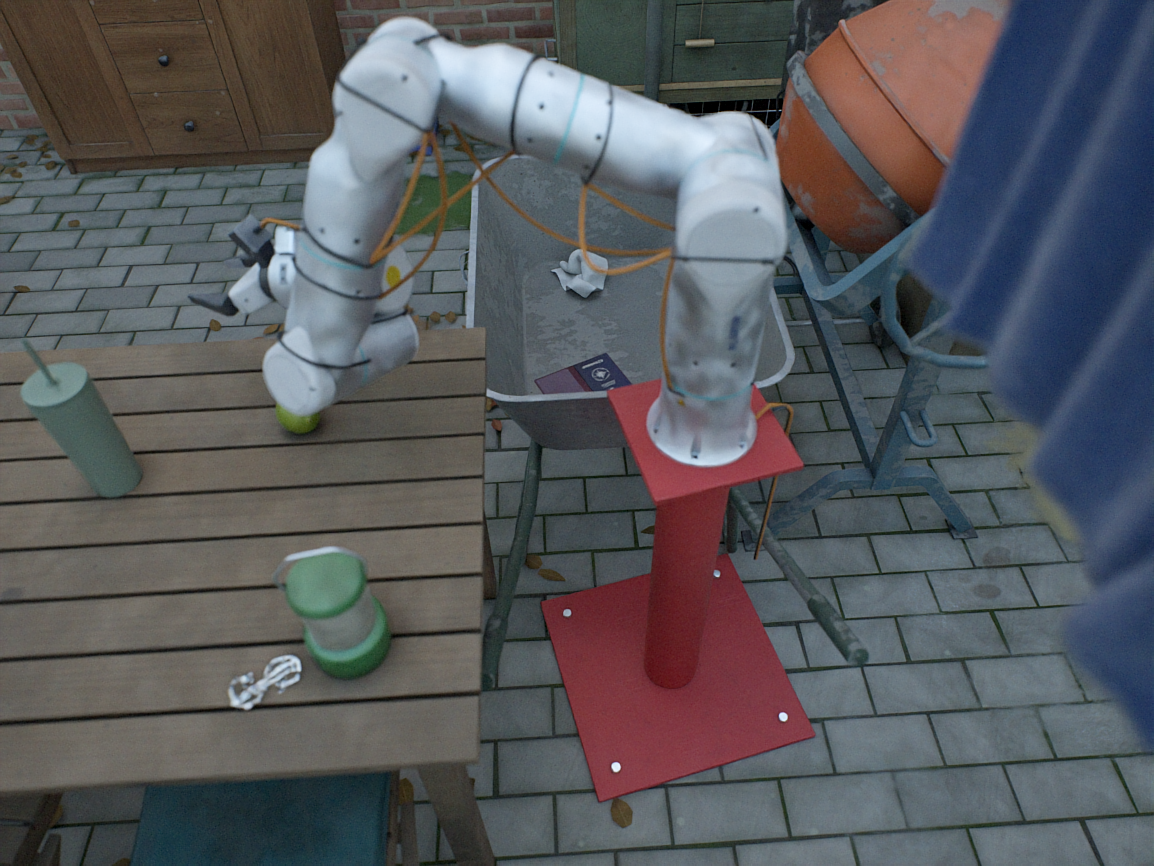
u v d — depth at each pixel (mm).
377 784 1204
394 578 1141
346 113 866
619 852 1587
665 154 962
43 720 1022
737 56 2446
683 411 1156
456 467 1262
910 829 1608
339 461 1273
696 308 1020
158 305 2676
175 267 2801
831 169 1512
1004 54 538
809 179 1573
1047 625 1880
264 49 2880
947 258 632
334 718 1009
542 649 1864
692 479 1186
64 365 1130
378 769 979
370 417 1333
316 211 957
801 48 1895
